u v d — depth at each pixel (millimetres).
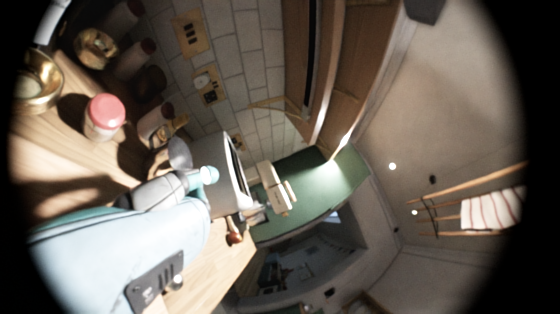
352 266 462
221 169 232
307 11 85
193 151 266
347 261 593
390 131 697
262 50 244
